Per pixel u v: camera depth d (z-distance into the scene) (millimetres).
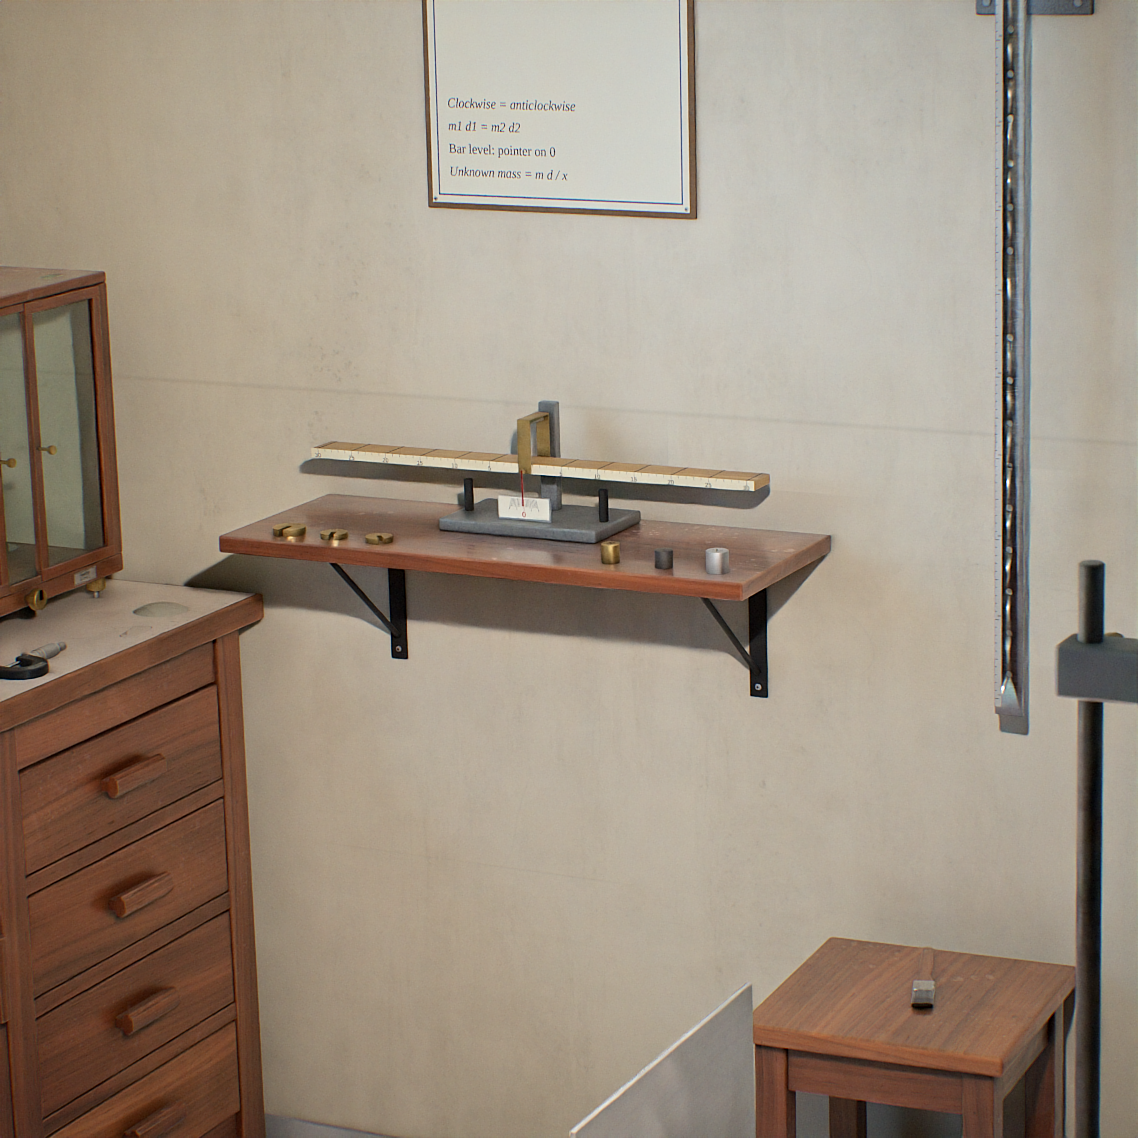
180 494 4482
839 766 4116
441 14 4132
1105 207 3801
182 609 4353
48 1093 4124
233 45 4287
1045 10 3770
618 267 4103
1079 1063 1573
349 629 4404
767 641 4123
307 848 4515
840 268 3968
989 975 3965
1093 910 1553
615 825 4283
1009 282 3781
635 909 4297
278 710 4486
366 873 4479
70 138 4436
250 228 4337
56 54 4416
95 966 4195
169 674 4299
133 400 4483
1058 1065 3991
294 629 4445
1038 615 3950
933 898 4096
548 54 4077
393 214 4234
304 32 4234
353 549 4051
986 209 3867
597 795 4285
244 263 4353
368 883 4481
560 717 4285
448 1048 4481
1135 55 3746
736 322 4046
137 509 4520
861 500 4022
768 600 4110
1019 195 3752
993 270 3880
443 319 4234
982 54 3828
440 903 4435
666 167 4037
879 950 4060
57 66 4420
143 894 4232
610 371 4140
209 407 4429
